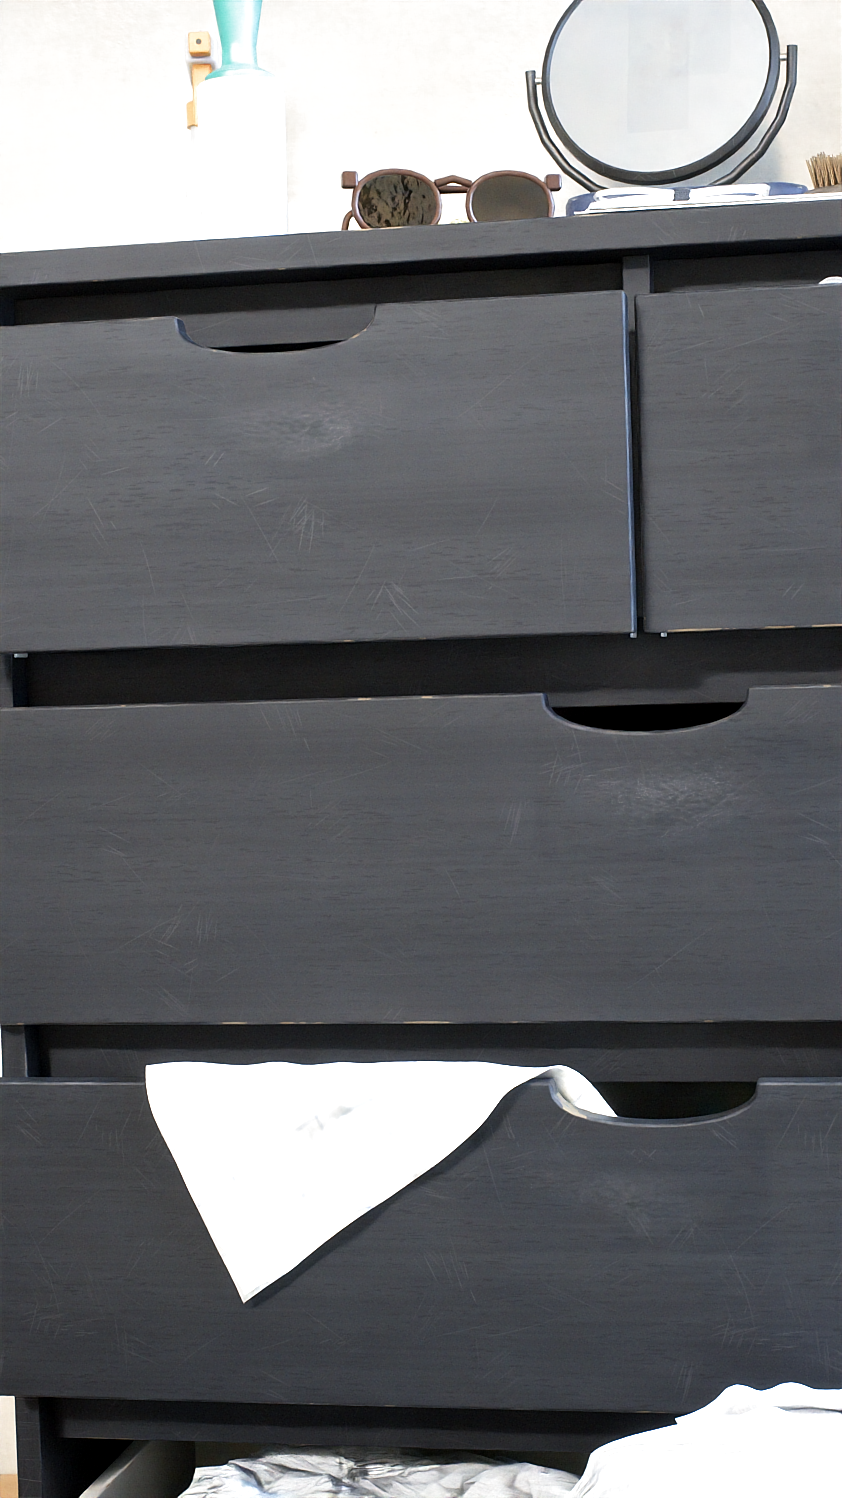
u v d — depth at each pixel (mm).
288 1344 1465
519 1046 1490
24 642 1460
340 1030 1510
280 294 1502
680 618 1408
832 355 1388
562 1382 1435
